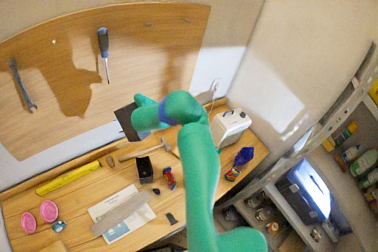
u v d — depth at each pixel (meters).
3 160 0.407
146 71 0.644
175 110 0.332
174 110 0.332
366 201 0.376
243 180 1.472
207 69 0.900
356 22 0.288
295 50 0.685
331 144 0.535
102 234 0.588
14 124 0.374
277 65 0.826
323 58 0.560
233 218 1.311
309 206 0.603
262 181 0.801
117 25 0.421
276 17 0.678
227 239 0.175
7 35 0.197
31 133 0.458
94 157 0.814
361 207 0.357
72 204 0.644
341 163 0.500
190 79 0.857
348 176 0.479
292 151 0.918
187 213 0.221
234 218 1.301
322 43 0.527
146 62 0.609
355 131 0.502
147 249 1.228
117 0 0.363
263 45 0.844
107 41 0.411
